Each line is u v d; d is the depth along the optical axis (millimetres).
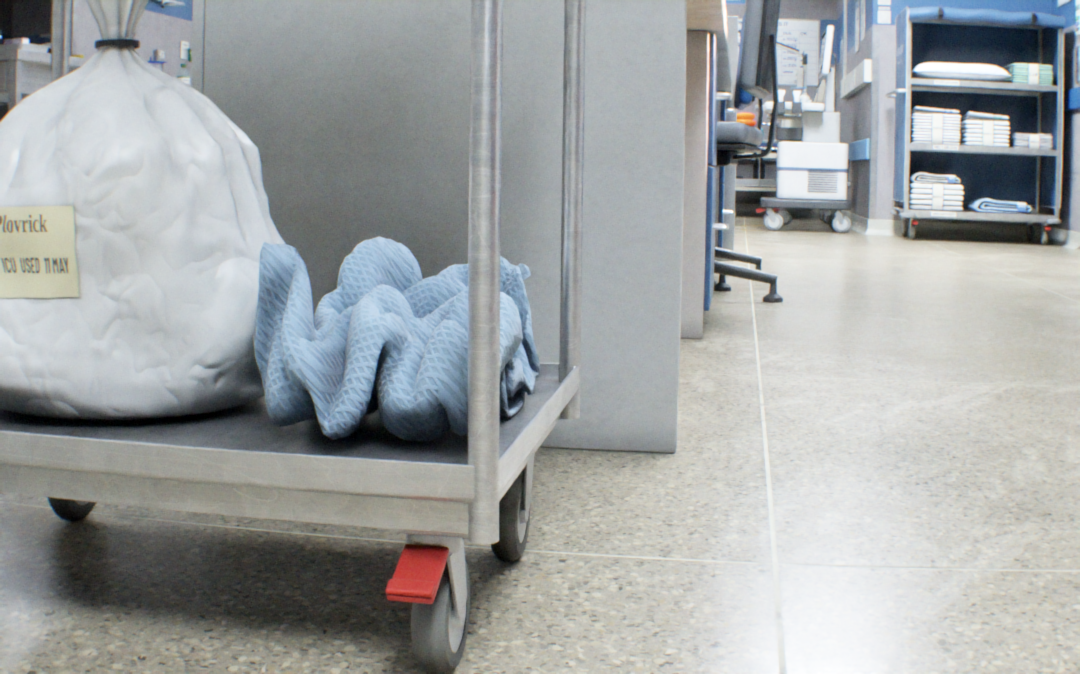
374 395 992
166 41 7381
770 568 1153
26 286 922
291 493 839
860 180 8344
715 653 943
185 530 1234
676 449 1655
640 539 1247
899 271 4778
